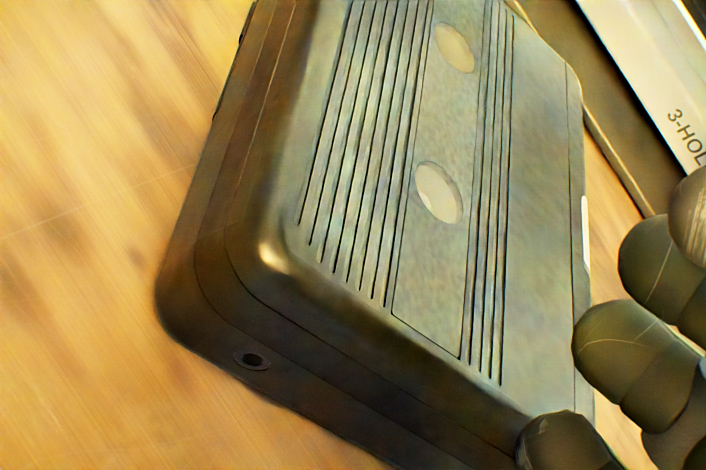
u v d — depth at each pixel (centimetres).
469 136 17.6
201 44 17.9
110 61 16.0
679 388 12.2
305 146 13.9
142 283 14.4
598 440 13.3
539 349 16.1
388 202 14.8
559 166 19.8
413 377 13.9
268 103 14.8
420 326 14.0
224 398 14.6
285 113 14.2
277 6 17.3
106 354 13.4
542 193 18.7
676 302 11.3
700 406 12.0
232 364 14.2
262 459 14.6
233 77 17.1
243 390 14.9
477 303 15.4
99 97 15.4
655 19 29.7
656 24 29.6
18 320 12.6
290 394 14.6
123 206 14.8
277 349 13.5
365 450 16.3
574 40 29.4
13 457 11.7
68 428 12.5
